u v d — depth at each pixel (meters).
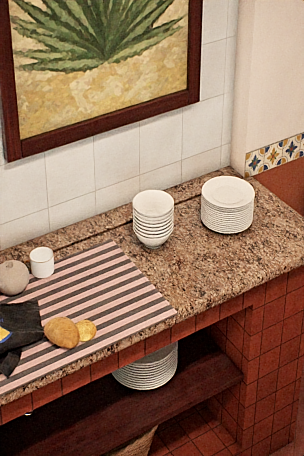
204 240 2.861
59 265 2.746
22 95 2.587
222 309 2.746
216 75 3.040
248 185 2.933
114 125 2.820
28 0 2.461
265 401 3.129
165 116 2.985
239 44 3.012
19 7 2.454
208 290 2.638
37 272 2.672
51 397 2.462
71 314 2.544
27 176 2.754
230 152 3.251
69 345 2.389
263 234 2.888
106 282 2.671
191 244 2.842
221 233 2.894
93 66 2.691
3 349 2.351
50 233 2.898
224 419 3.244
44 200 2.836
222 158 3.242
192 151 3.134
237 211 2.837
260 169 3.240
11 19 2.456
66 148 2.796
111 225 2.937
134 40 2.740
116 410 2.867
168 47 2.832
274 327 2.958
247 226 2.896
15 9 2.450
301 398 3.561
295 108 3.211
